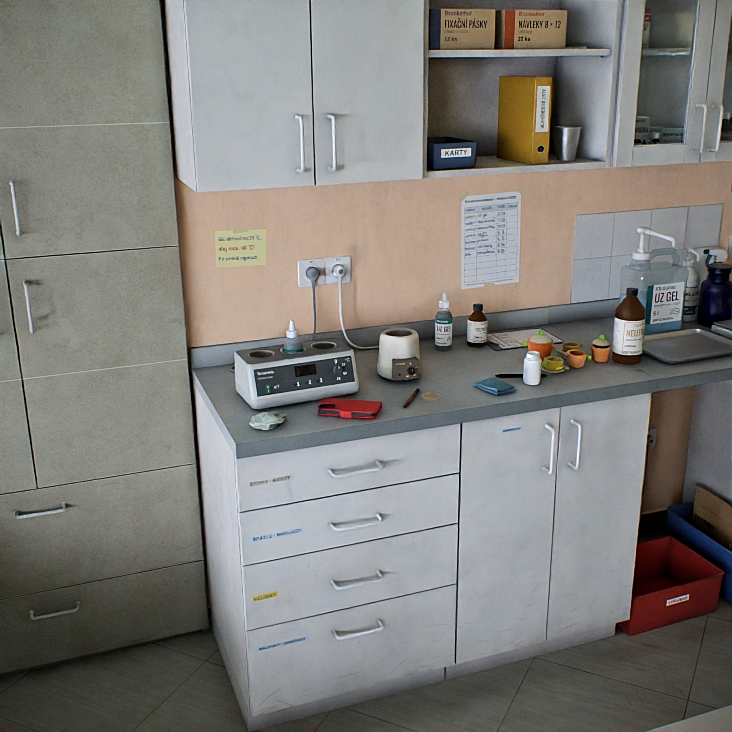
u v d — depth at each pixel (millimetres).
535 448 2465
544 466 2493
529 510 2523
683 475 3495
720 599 3070
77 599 2697
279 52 2162
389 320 2841
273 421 2197
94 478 2603
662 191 3064
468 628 2572
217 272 2598
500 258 2914
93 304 2455
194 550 2788
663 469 3448
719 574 2944
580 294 3062
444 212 2797
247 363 2314
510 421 2408
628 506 2652
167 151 2405
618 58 2517
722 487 3245
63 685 2678
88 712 2567
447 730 2487
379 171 2342
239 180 2219
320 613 2375
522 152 2574
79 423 2540
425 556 2442
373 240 2740
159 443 2642
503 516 2496
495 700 2600
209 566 2796
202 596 2846
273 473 2202
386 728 2496
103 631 2759
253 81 2160
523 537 2544
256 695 2380
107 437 2581
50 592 2660
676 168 3056
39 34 2214
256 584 2278
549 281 3010
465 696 2618
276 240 2632
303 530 2280
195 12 2068
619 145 2576
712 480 3291
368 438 2268
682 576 3140
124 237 2431
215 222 2552
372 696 2605
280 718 2511
